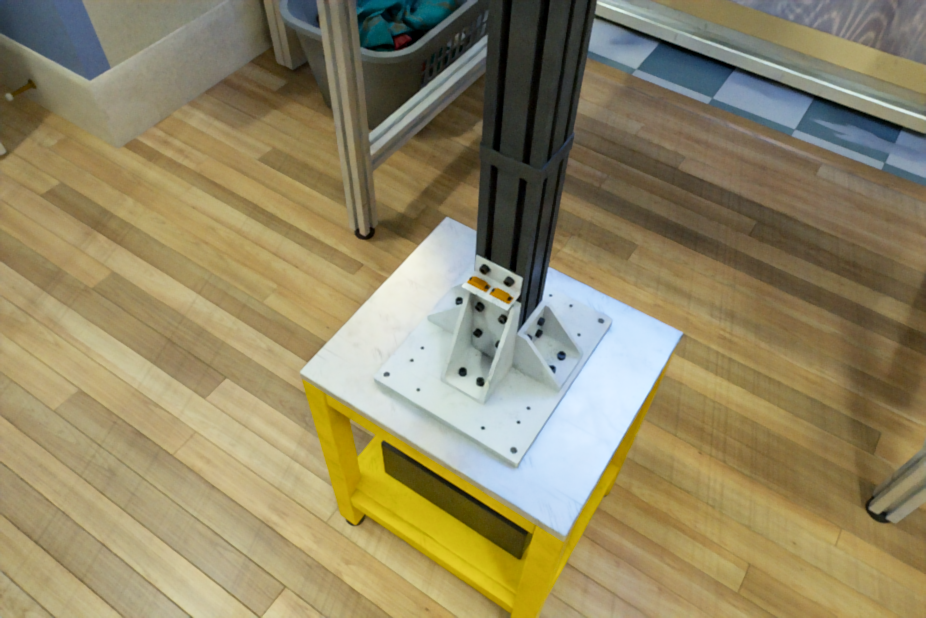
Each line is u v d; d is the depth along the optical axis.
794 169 1.825
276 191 1.727
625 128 1.907
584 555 1.221
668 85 2.024
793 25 0.791
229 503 1.259
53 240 1.613
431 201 1.722
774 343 1.498
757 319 1.535
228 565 1.195
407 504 1.110
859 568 1.223
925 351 1.497
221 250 1.610
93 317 1.490
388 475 1.138
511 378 0.862
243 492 1.271
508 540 1.032
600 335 0.904
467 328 0.836
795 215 1.727
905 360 1.482
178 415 1.359
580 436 0.829
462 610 1.162
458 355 0.854
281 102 1.930
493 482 0.792
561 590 1.185
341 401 0.858
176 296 1.528
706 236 1.679
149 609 1.152
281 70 2.015
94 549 1.206
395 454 1.055
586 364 0.889
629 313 0.938
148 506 1.252
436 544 1.088
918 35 0.777
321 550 1.214
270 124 1.875
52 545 1.209
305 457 1.314
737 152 1.859
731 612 1.174
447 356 0.834
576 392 0.864
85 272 1.561
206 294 1.534
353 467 1.082
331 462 1.051
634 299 1.558
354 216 1.595
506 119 0.606
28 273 1.554
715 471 1.321
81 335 1.462
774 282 1.599
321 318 1.504
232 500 1.262
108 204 1.684
